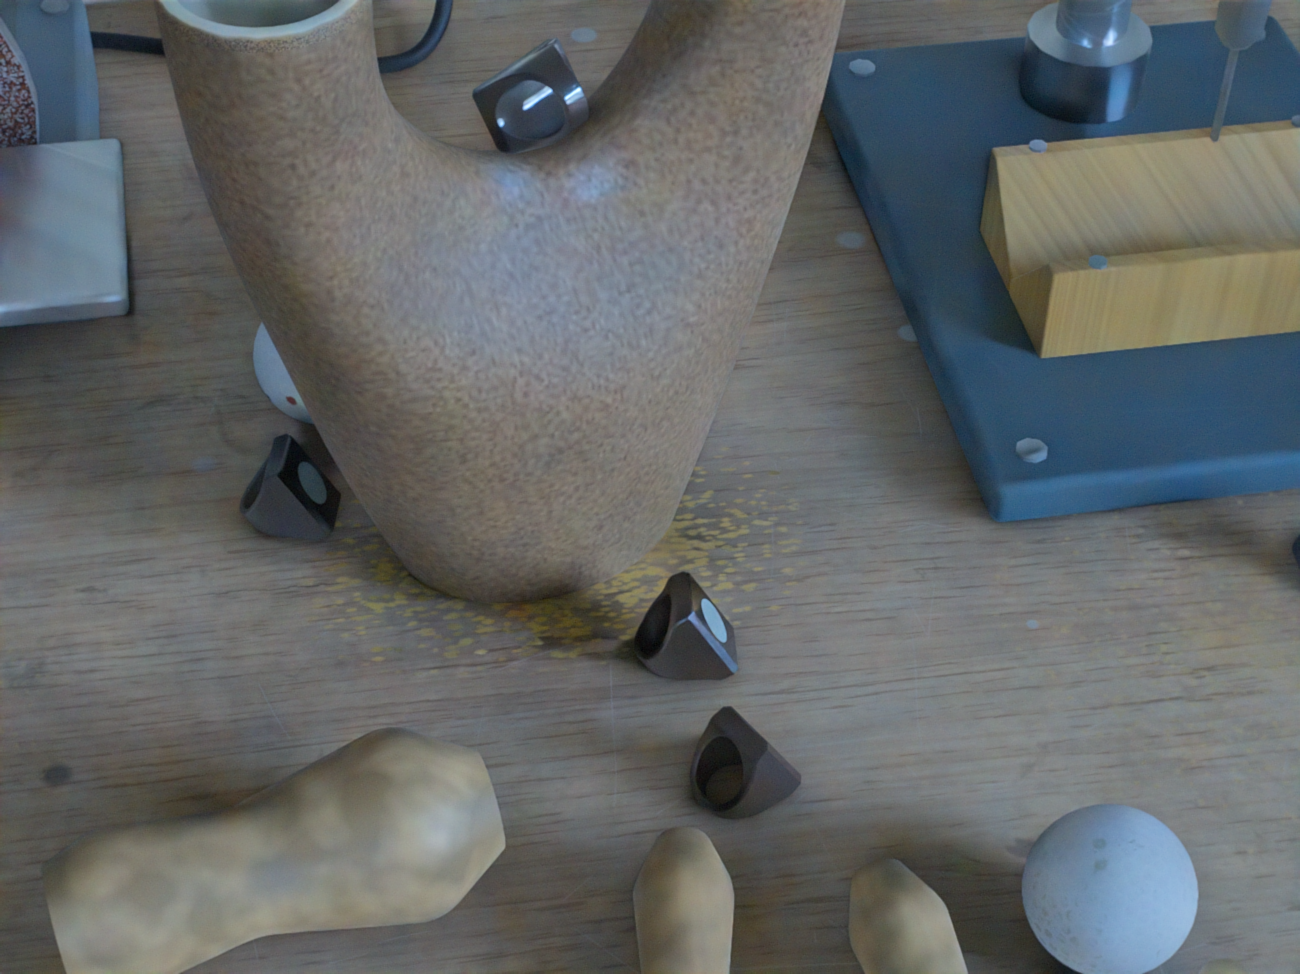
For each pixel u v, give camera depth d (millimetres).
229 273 799
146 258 804
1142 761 651
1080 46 834
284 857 575
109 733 651
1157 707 665
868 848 627
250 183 561
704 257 639
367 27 552
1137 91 846
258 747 648
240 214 571
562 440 640
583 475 653
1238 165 782
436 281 604
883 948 579
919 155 829
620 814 634
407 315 600
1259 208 782
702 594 665
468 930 606
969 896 616
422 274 600
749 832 630
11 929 603
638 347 637
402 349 604
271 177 559
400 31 909
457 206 604
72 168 697
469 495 646
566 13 921
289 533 703
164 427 742
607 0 928
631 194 628
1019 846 629
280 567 699
